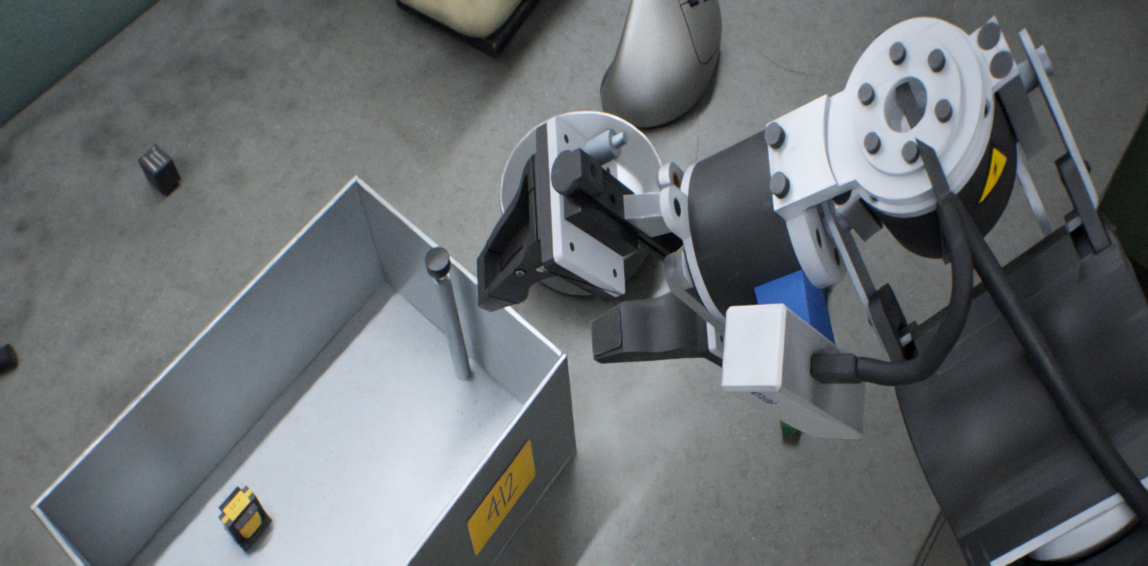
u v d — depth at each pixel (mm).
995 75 314
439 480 536
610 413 560
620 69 646
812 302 363
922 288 602
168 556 515
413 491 533
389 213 532
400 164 648
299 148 655
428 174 644
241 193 636
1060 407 314
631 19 638
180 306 594
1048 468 331
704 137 661
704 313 399
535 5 717
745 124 667
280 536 520
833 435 397
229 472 538
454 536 462
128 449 480
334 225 540
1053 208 633
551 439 512
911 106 321
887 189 323
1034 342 311
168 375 482
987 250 310
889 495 537
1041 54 327
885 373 332
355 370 569
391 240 553
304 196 635
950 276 607
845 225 363
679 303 470
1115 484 316
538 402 479
